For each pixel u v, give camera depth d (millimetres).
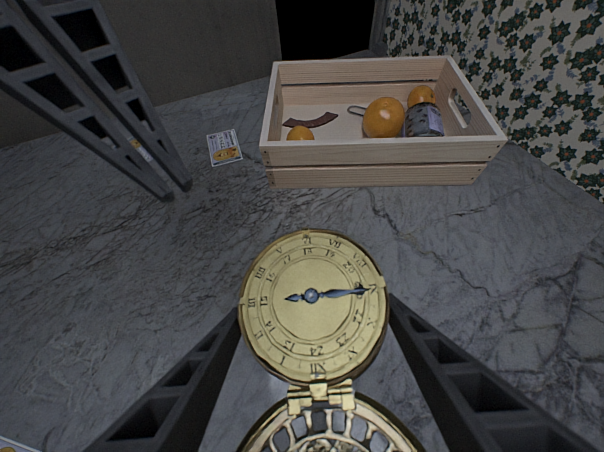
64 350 316
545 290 337
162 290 356
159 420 62
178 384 69
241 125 565
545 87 423
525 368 289
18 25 62
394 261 368
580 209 408
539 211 408
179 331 324
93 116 68
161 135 75
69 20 69
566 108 409
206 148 524
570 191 429
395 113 438
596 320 314
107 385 294
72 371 303
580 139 408
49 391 292
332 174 421
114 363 306
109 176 488
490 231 391
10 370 306
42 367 306
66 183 481
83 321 335
